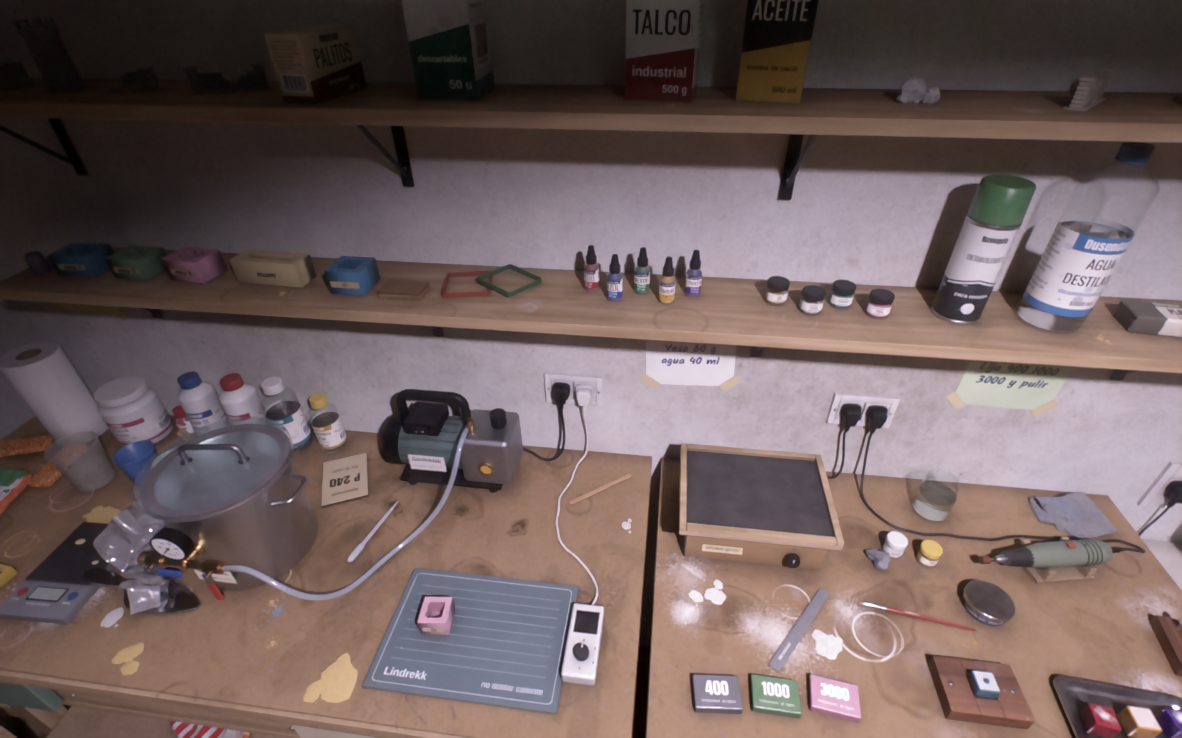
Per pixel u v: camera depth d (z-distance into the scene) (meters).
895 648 0.909
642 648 1.723
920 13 0.748
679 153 0.890
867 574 1.018
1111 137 0.637
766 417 1.166
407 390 1.116
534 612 0.961
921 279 0.956
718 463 1.106
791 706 0.825
